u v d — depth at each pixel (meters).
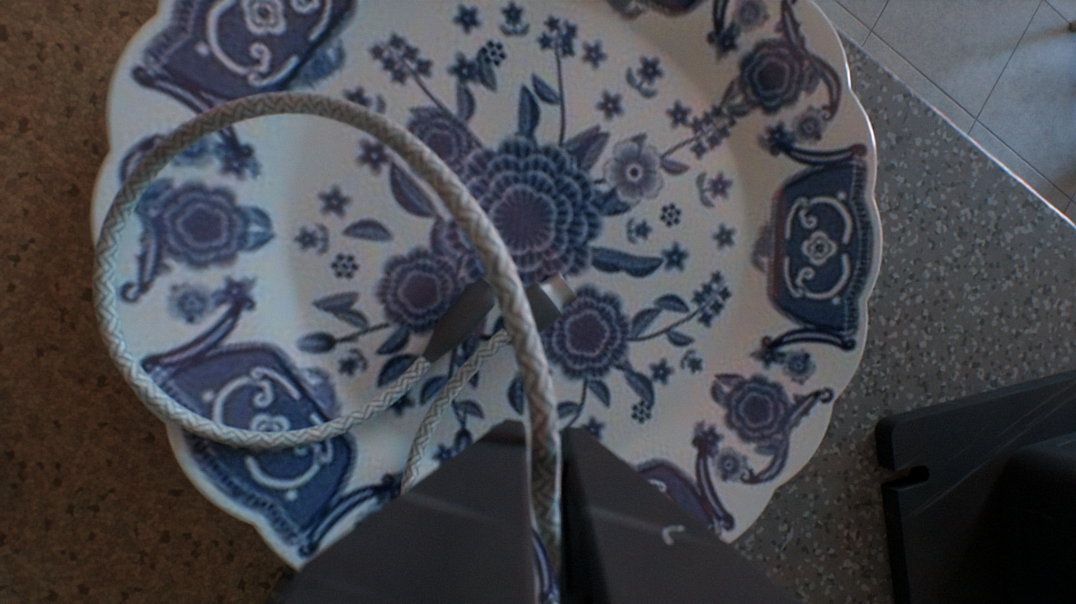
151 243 0.167
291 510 0.181
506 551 0.071
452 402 0.200
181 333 0.171
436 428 0.199
